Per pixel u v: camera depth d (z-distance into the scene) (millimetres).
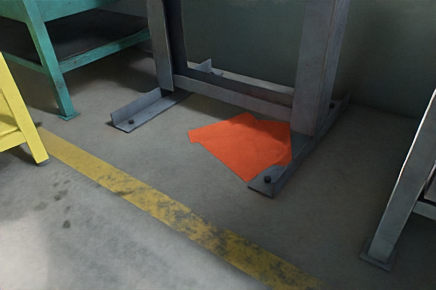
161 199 888
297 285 674
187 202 874
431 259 710
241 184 921
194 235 786
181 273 707
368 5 1057
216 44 1506
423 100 1104
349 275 686
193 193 900
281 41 1304
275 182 835
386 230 649
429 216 583
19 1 1013
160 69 1252
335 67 923
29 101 1388
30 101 1387
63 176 985
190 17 1517
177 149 1068
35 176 990
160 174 971
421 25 1003
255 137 1094
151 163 1015
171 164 1007
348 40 1149
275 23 1280
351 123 1144
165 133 1147
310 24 819
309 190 891
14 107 894
